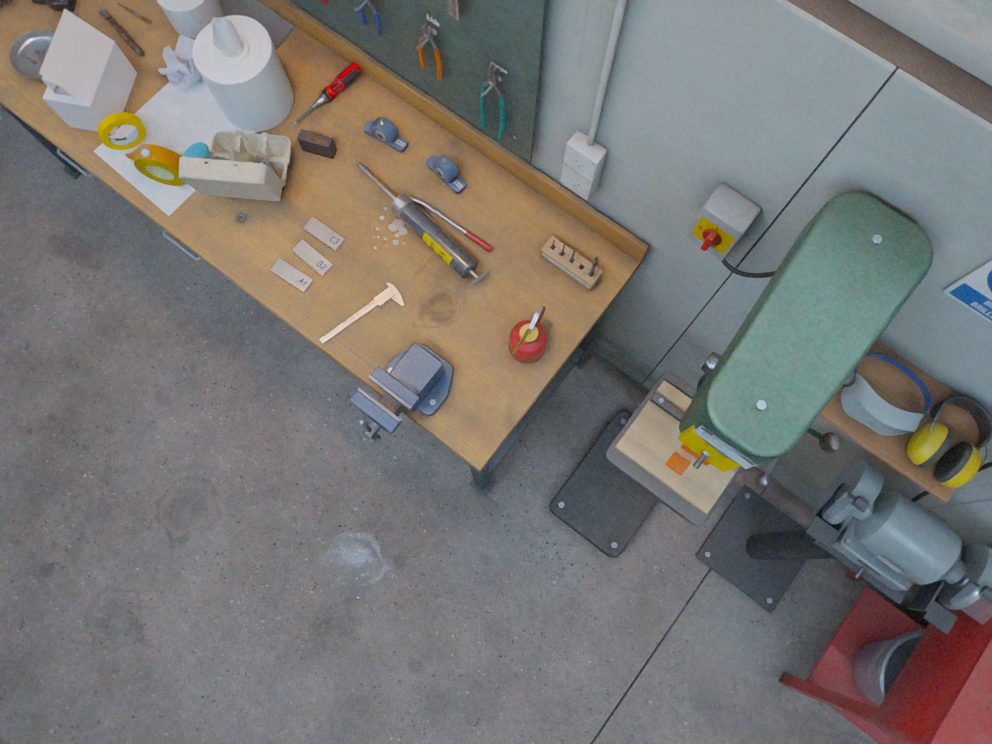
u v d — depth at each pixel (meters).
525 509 2.652
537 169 1.885
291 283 1.895
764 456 1.092
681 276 1.871
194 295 2.852
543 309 1.788
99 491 2.676
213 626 2.564
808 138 1.208
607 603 2.574
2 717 2.498
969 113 0.992
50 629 2.564
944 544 1.588
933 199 1.144
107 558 2.620
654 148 1.502
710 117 1.319
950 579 1.627
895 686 1.867
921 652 1.864
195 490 2.675
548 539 2.627
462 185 1.947
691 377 2.379
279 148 1.966
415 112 2.016
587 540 2.615
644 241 1.846
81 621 2.570
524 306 1.882
